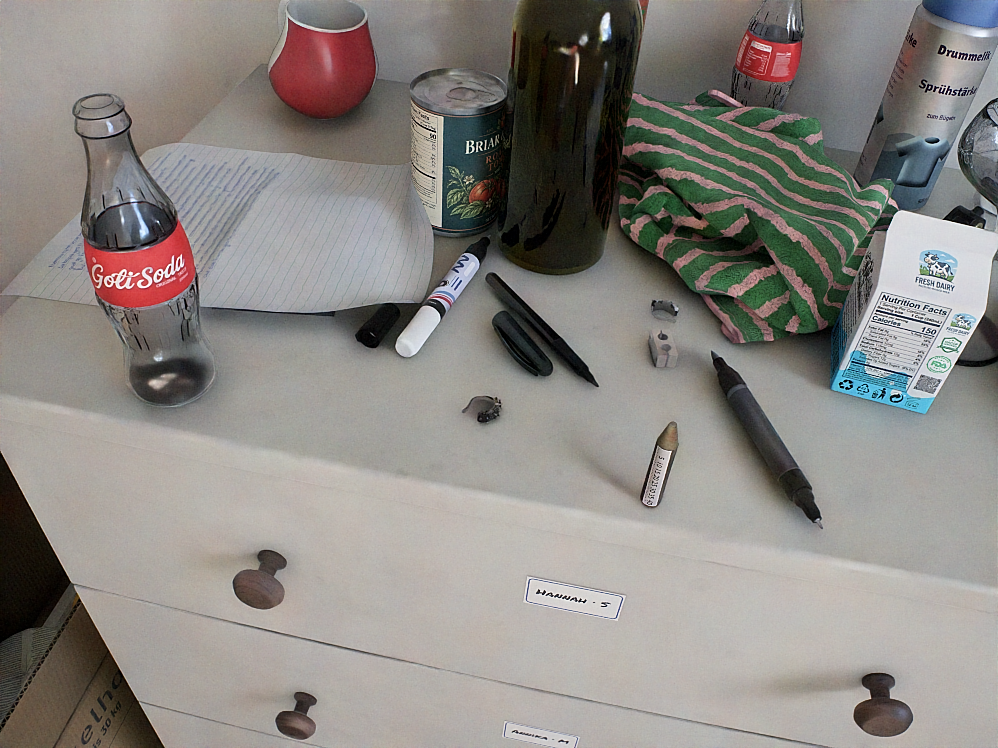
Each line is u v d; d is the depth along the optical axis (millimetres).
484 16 754
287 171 650
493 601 519
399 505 470
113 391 466
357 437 453
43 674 812
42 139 943
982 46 576
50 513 557
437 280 562
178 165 651
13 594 1281
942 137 627
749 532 423
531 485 436
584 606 502
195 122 889
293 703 691
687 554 430
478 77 579
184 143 678
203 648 652
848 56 714
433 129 545
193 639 645
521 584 500
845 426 484
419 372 494
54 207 1011
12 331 497
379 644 588
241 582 508
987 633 448
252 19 797
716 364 504
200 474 488
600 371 506
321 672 638
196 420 454
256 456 445
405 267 570
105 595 624
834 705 528
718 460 458
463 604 528
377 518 482
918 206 673
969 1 559
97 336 499
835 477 454
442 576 511
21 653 1221
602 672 554
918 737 537
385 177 657
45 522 567
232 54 827
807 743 573
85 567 600
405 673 611
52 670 832
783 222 534
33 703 807
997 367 535
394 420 464
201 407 461
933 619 448
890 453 470
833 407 496
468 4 749
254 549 533
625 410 482
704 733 587
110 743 1025
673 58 747
